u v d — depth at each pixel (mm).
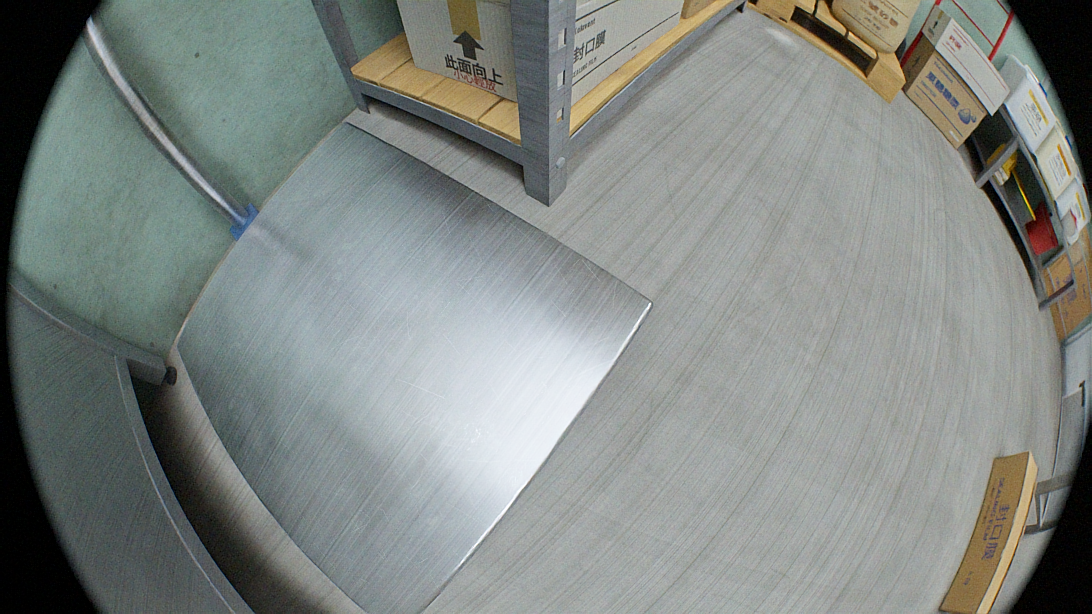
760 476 378
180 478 337
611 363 346
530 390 337
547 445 320
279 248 387
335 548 275
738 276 464
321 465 305
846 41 814
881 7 443
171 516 183
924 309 452
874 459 371
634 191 505
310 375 336
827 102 630
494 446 319
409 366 342
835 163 553
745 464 384
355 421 322
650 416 406
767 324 442
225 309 358
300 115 475
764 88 618
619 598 332
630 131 545
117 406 197
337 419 322
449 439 320
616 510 370
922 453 363
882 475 361
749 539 350
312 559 267
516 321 358
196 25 179
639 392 415
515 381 339
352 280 371
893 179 560
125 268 262
